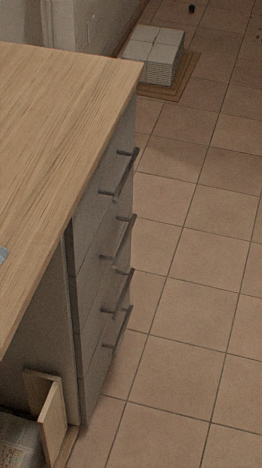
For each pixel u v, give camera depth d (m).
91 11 2.455
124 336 1.939
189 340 1.932
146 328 1.959
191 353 1.903
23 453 1.550
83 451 1.698
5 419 1.608
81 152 1.078
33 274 0.903
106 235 1.353
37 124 1.127
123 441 1.718
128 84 1.213
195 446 1.711
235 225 2.249
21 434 1.582
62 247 1.112
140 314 1.992
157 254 2.154
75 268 1.159
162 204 2.311
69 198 1.004
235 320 1.983
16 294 0.880
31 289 0.891
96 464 1.675
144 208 2.296
